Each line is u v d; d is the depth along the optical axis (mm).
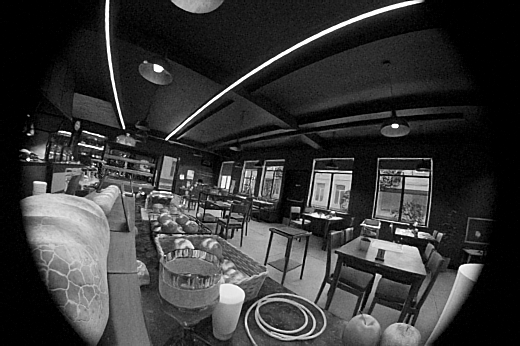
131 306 112
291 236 1806
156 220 731
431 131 2587
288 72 2109
